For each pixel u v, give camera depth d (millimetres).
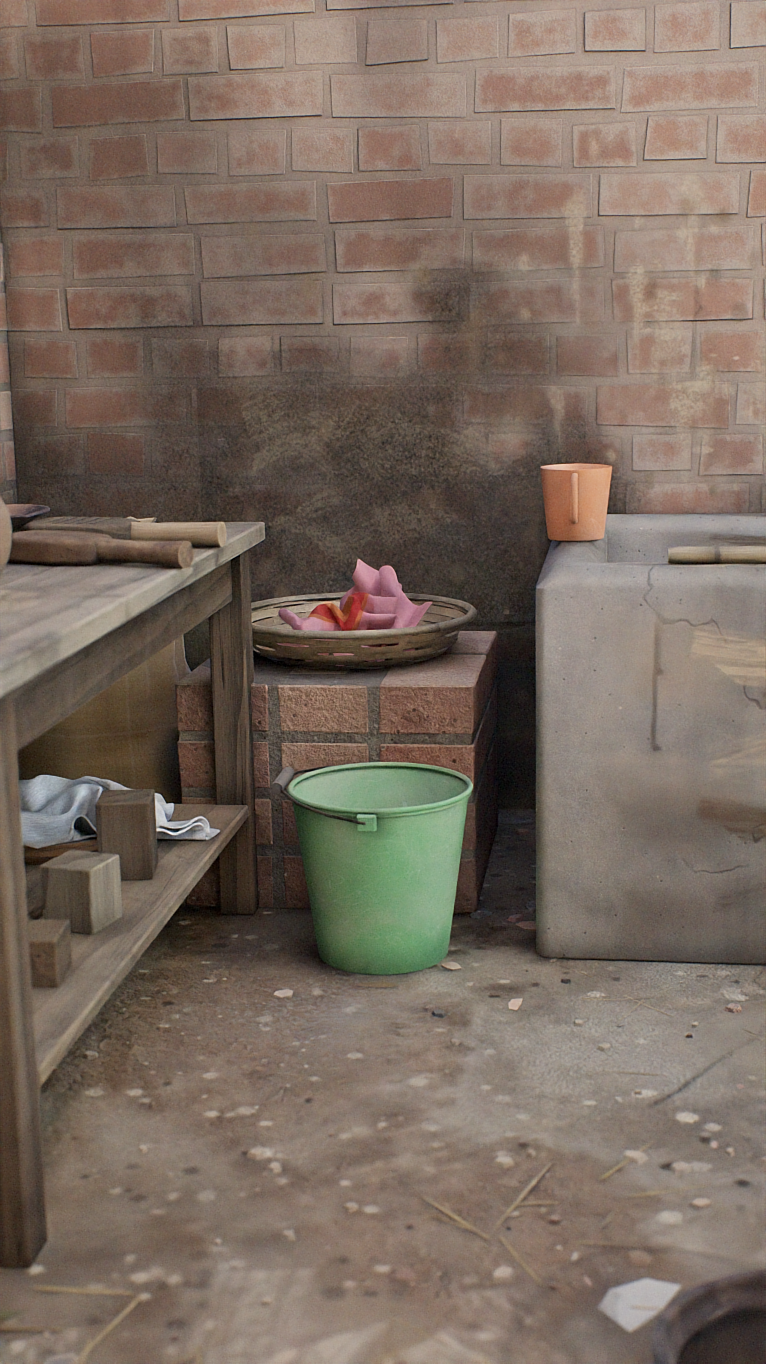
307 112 3021
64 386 3182
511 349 3053
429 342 3073
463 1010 2296
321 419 3124
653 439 3052
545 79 2958
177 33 3025
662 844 2417
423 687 2606
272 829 2685
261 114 3032
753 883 2410
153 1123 1985
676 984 2371
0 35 3070
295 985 2395
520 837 3064
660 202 2971
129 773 2827
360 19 2981
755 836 2396
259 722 2651
